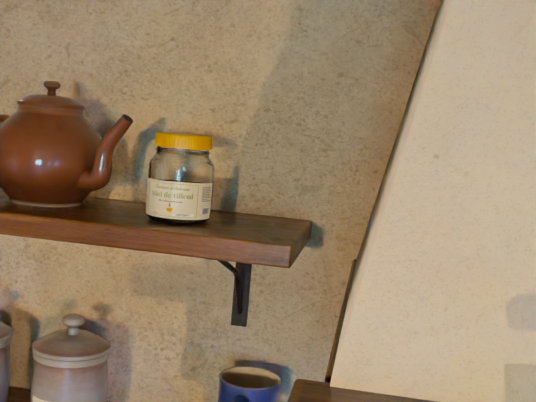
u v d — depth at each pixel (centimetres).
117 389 105.6
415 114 50.7
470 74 49.7
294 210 98.6
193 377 103.5
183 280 102.3
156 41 99.4
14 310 107.1
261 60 97.3
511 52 49.4
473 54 49.8
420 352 48.1
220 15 97.6
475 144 49.1
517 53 49.4
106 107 101.6
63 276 105.2
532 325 47.2
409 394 47.9
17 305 106.9
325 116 96.6
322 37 95.7
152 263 102.8
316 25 95.6
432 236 48.8
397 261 49.0
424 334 48.2
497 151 48.8
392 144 95.6
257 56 97.3
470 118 49.3
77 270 104.8
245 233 81.8
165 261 102.4
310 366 100.4
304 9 95.7
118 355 105.0
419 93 56.5
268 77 97.4
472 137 49.2
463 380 47.5
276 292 100.2
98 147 87.4
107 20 100.3
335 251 98.2
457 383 47.5
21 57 102.9
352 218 97.4
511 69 49.3
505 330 47.5
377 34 94.5
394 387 48.1
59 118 88.5
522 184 48.3
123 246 79.8
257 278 100.4
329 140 96.9
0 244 106.4
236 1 97.1
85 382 90.7
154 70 99.9
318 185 97.7
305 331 100.1
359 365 48.5
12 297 106.9
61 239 80.9
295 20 96.0
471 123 49.3
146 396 105.0
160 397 104.6
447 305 48.2
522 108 48.9
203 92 99.1
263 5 96.5
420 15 93.3
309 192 98.0
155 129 100.7
